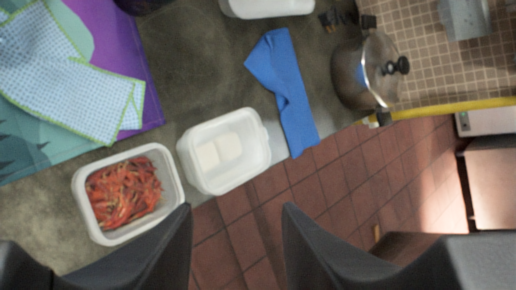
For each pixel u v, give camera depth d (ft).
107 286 0.204
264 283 5.948
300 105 2.819
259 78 2.524
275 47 2.628
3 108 1.430
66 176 1.637
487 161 10.994
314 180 6.897
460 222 11.801
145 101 1.929
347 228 7.571
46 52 1.550
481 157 11.038
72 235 1.649
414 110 3.310
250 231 5.782
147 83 1.937
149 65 1.957
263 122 2.560
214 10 2.271
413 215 9.574
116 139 1.810
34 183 1.532
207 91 2.234
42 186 1.557
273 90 2.608
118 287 0.212
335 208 7.314
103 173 1.678
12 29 1.372
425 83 3.363
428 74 3.322
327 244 0.341
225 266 5.416
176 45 2.078
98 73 1.676
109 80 1.718
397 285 0.181
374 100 3.060
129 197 1.762
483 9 2.812
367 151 8.161
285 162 6.375
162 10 2.010
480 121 11.092
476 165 11.191
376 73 2.990
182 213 0.413
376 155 8.413
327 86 3.069
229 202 5.510
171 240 0.341
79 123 1.643
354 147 7.821
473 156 11.141
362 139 8.038
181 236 0.390
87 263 1.694
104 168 1.678
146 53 1.943
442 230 10.813
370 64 2.954
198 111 2.186
